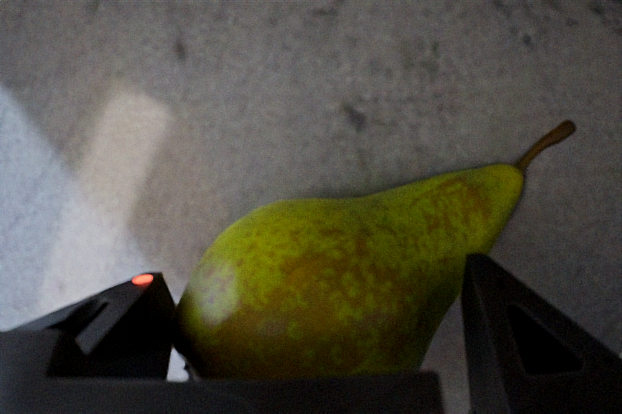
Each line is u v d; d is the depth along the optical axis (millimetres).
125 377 101
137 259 163
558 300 160
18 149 161
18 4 155
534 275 160
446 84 154
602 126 153
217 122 158
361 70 154
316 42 154
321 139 157
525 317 108
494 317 107
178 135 158
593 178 155
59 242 164
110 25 155
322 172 158
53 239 164
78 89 158
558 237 158
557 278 159
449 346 163
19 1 155
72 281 165
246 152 158
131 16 155
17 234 164
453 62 153
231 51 155
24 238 164
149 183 161
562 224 157
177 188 160
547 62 152
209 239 162
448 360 164
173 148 159
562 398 91
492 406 102
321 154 158
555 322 105
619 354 162
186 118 158
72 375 81
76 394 73
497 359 100
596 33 150
